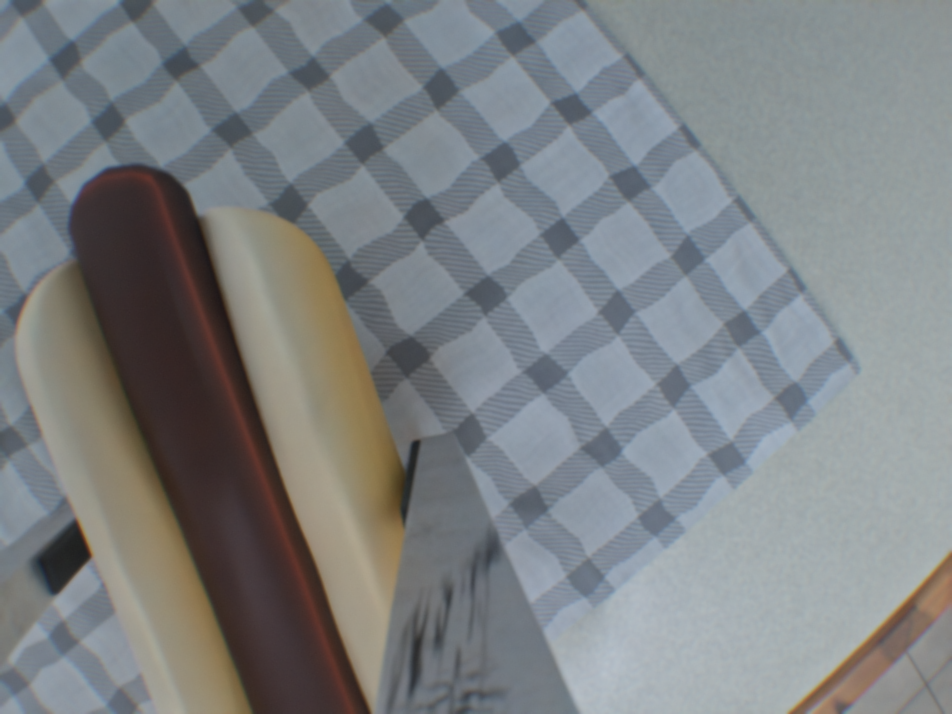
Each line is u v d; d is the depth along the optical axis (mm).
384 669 73
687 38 175
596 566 172
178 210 119
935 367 183
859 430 181
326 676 128
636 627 174
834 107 179
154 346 118
